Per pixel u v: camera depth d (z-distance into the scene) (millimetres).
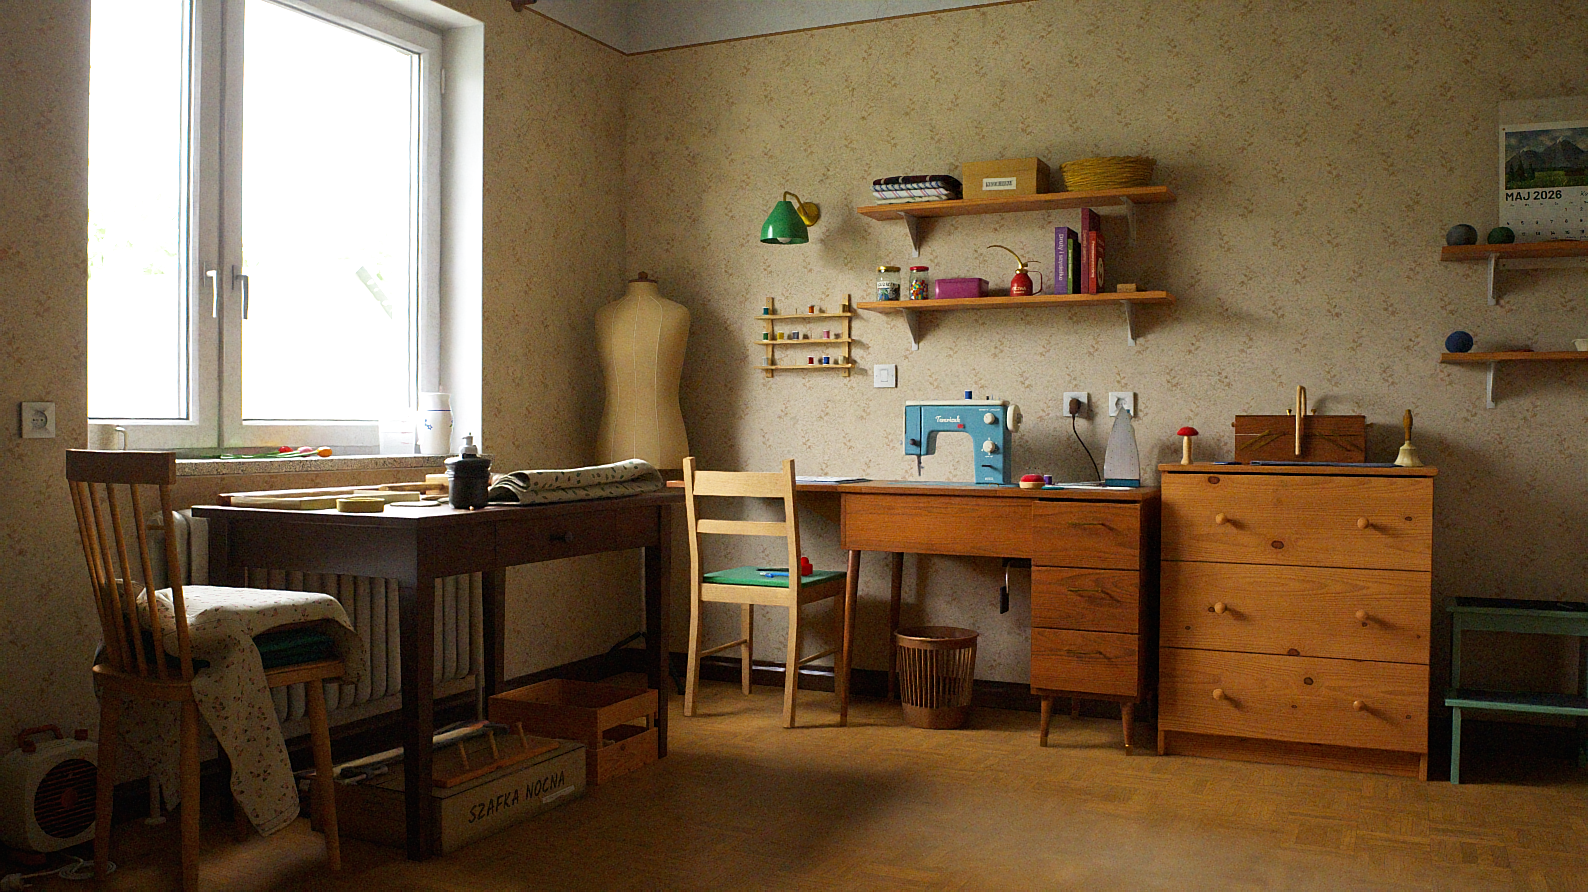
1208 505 3598
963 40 4333
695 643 4179
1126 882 2640
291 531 2892
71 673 2859
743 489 4051
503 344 4260
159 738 2687
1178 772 3495
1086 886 2618
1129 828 3002
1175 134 4042
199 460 3222
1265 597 3536
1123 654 3639
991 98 4296
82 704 2884
